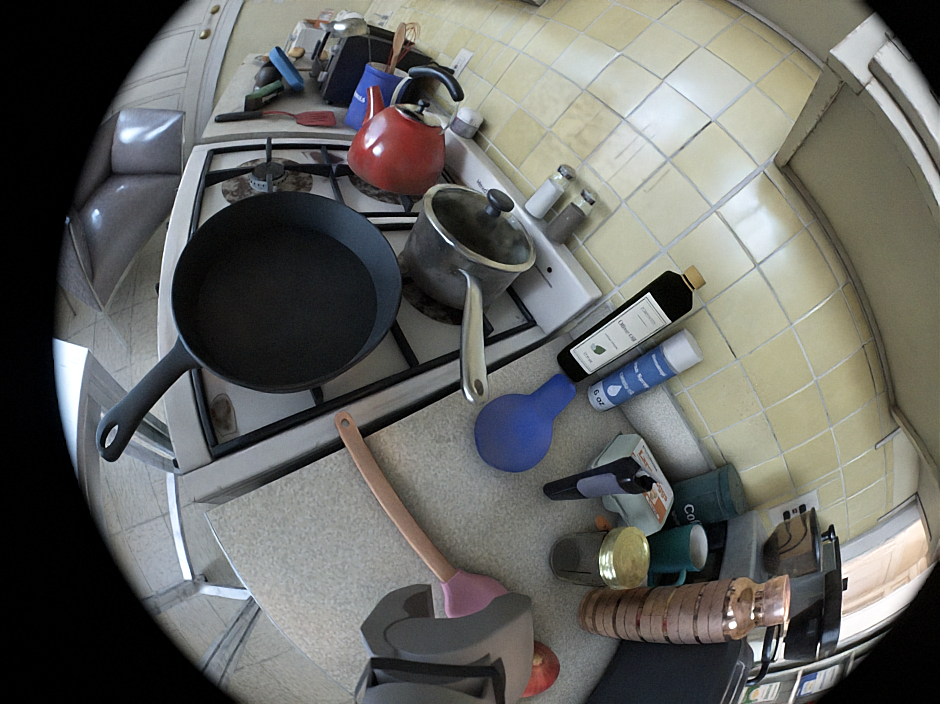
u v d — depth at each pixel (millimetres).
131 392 53
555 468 351
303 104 419
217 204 222
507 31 438
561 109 446
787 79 190
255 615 196
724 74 258
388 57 451
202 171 201
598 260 495
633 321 380
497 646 88
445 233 300
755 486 386
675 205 389
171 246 148
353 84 464
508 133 528
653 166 389
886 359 194
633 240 448
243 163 272
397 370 315
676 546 292
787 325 321
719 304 386
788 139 189
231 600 242
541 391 404
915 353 105
